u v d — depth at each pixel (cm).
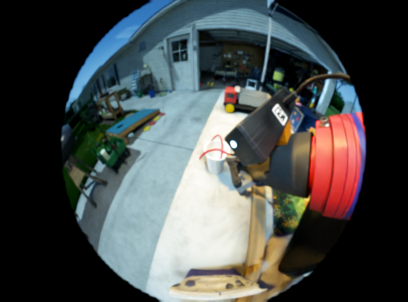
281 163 8.6
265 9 75.4
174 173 111.6
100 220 51.6
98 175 92.8
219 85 398.2
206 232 19.6
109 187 85.9
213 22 150.9
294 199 23.6
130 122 148.6
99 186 81.7
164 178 106.3
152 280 7.8
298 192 7.1
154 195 91.4
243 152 7.0
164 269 11.5
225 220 21.7
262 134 6.2
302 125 42.2
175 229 19.5
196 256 15.3
